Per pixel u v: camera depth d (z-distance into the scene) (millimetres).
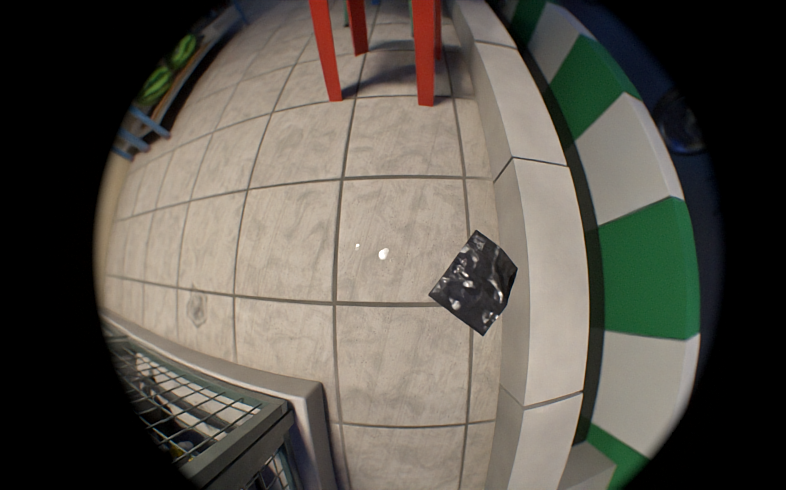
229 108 588
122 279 468
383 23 671
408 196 512
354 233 497
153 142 591
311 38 657
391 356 451
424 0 254
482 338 459
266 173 526
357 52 596
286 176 523
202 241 494
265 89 596
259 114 570
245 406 329
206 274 478
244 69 636
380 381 441
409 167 524
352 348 454
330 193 513
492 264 482
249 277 477
